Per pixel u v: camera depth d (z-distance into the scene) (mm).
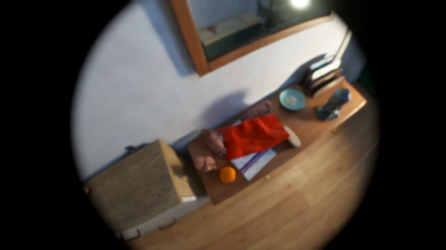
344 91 510
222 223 1219
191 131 676
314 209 1158
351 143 1354
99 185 492
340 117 666
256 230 1158
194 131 690
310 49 617
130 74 319
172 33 297
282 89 811
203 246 1148
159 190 459
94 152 445
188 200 520
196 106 547
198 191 687
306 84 732
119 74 304
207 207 1297
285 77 715
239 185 600
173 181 469
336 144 1377
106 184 491
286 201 1228
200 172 646
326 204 1157
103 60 258
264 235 1131
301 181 1282
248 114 691
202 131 661
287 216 1171
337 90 538
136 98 382
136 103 395
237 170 628
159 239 1207
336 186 1207
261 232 1145
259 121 672
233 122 736
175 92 440
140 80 347
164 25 274
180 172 600
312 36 544
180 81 417
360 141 1344
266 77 629
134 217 427
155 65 337
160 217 550
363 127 1402
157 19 257
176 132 619
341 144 1368
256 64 526
